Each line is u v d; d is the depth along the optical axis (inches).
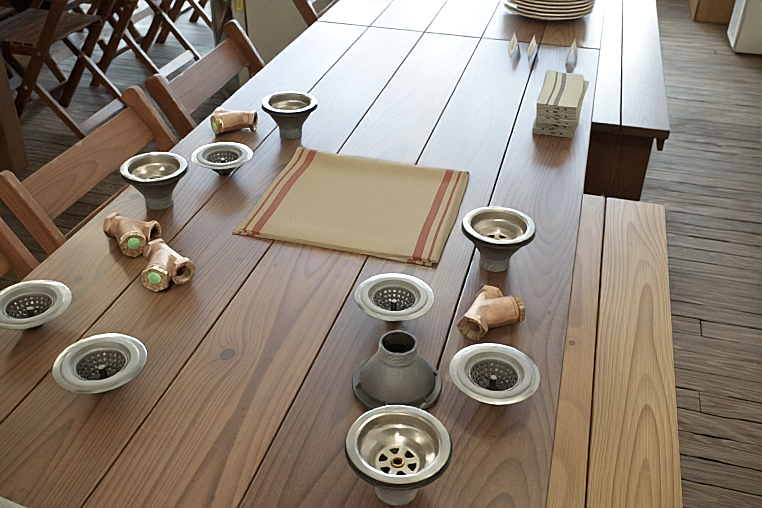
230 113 64.42
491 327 43.56
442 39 85.95
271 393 39.55
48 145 130.17
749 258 105.47
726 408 81.76
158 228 50.62
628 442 53.67
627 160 108.19
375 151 62.67
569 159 62.06
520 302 43.70
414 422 34.61
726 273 102.42
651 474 51.39
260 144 63.57
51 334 43.10
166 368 40.96
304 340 43.04
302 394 39.52
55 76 152.33
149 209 54.46
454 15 93.31
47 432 37.13
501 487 34.87
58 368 38.65
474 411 38.74
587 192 112.21
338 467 35.64
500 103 71.27
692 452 76.64
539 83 75.54
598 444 53.47
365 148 63.09
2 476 34.93
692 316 94.66
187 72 74.99
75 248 50.23
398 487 31.45
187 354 41.91
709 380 85.28
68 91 141.37
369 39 85.52
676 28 188.45
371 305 43.19
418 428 34.61
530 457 36.34
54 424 37.56
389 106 70.28
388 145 63.63
